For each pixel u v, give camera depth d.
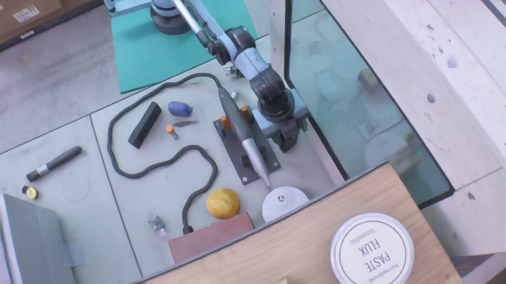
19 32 2.228
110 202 0.873
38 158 0.947
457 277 0.345
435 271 0.352
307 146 0.903
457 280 0.343
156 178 0.897
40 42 2.294
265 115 0.693
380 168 0.421
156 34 1.213
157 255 0.800
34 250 0.674
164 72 1.138
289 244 0.389
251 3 2.279
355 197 0.408
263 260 0.383
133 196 0.877
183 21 1.172
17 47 2.294
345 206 0.404
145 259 0.797
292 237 0.393
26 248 0.651
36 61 2.220
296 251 0.384
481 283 0.595
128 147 0.945
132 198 0.875
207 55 1.154
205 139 0.938
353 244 0.356
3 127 2.001
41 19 2.262
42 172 0.907
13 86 2.141
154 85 1.034
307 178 0.863
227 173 0.888
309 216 0.403
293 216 0.405
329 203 0.408
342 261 0.348
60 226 0.848
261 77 0.640
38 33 2.334
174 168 0.906
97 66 2.155
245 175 0.876
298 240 0.390
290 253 0.384
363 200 0.405
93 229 0.840
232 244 0.395
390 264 0.340
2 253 0.600
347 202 0.406
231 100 0.884
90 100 2.043
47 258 0.705
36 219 0.746
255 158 0.803
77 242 0.823
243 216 0.717
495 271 0.602
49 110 2.033
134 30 1.231
